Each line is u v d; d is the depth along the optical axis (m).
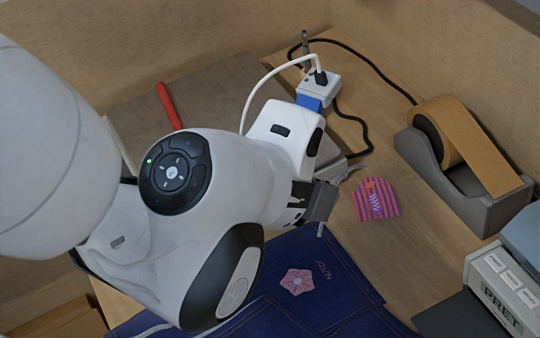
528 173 0.924
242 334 0.826
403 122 1.064
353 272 0.873
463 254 0.875
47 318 1.383
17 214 0.346
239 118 1.035
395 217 0.933
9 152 0.323
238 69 1.123
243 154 0.552
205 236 0.539
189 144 0.530
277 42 1.257
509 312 0.728
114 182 0.402
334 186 0.708
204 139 0.533
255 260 0.582
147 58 1.141
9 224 0.349
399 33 1.078
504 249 0.774
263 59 1.232
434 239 0.898
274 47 1.261
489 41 0.876
